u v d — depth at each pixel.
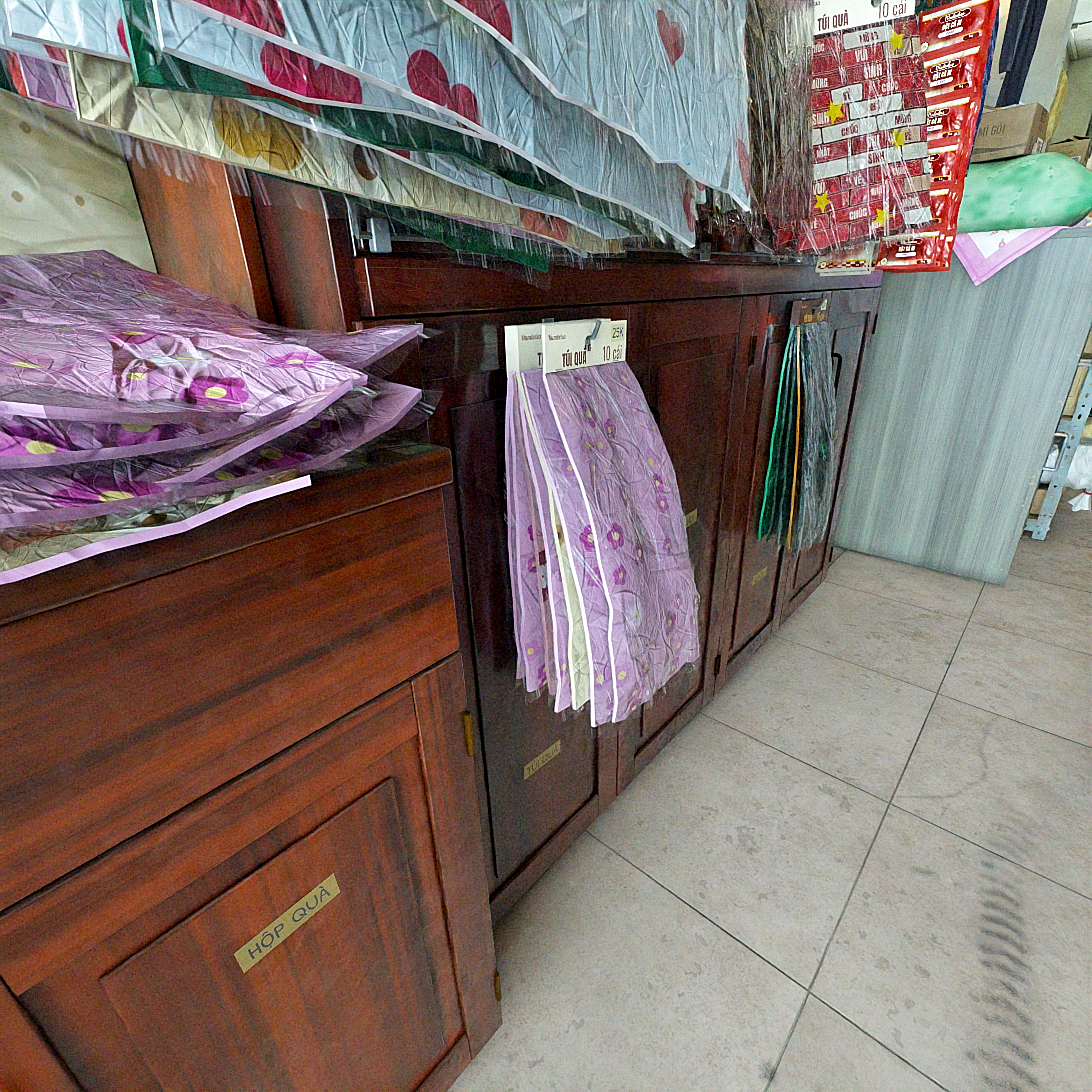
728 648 1.329
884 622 1.759
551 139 0.341
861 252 1.026
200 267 0.586
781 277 1.036
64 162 0.590
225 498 0.270
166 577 0.318
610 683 0.642
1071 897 0.965
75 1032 0.351
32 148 0.570
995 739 1.300
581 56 0.310
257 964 0.434
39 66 0.278
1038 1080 0.747
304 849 0.439
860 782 1.201
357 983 0.523
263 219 0.510
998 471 1.847
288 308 0.532
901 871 1.017
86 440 0.235
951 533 1.992
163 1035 0.391
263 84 0.259
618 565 0.579
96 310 0.378
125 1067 0.381
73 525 0.259
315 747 0.421
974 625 1.728
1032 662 1.554
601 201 0.469
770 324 1.053
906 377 1.932
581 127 0.358
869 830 1.095
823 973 0.871
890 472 2.059
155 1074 0.394
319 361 0.337
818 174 0.771
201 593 0.334
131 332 0.335
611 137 0.383
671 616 0.671
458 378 0.566
